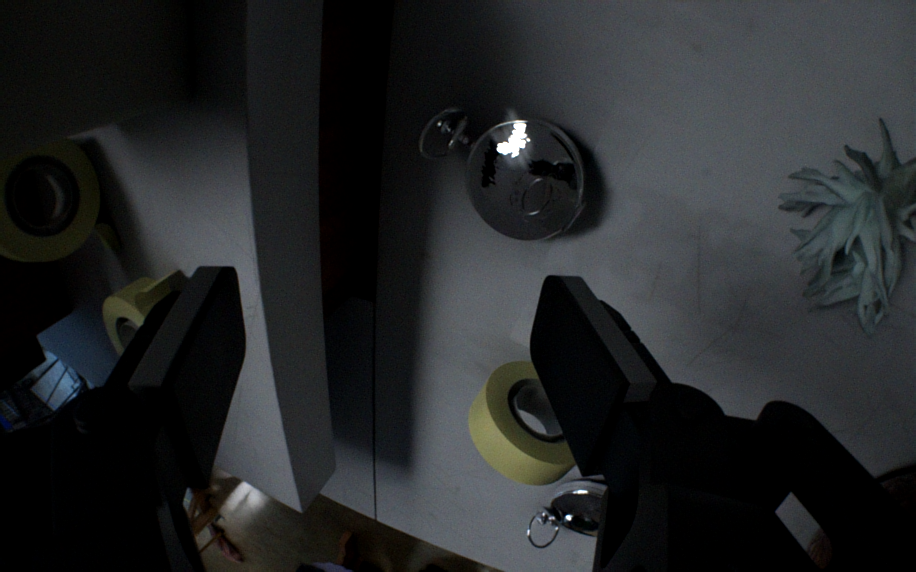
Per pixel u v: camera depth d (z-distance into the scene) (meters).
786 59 0.130
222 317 0.078
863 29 0.115
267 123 0.141
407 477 0.313
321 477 0.262
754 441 0.065
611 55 0.151
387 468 0.316
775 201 0.154
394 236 0.220
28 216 0.198
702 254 0.175
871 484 0.053
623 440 0.070
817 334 0.171
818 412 0.187
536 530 0.296
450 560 2.036
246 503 2.584
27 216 0.198
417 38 0.170
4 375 0.244
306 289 0.196
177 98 0.126
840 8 0.115
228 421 0.226
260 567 3.218
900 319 0.154
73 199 0.168
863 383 0.172
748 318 0.180
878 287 0.116
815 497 0.053
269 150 0.146
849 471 0.055
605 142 0.167
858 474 0.054
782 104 0.138
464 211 0.201
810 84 0.131
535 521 0.291
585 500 0.244
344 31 0.160
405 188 0.205
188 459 0.062
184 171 0.151
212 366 0.072
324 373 0.233
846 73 0.124
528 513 0.289
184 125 0.141
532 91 0.167
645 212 0.175
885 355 0.163
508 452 0.186
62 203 0.165
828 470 0.055
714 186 0.161
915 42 0.109
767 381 0.190
